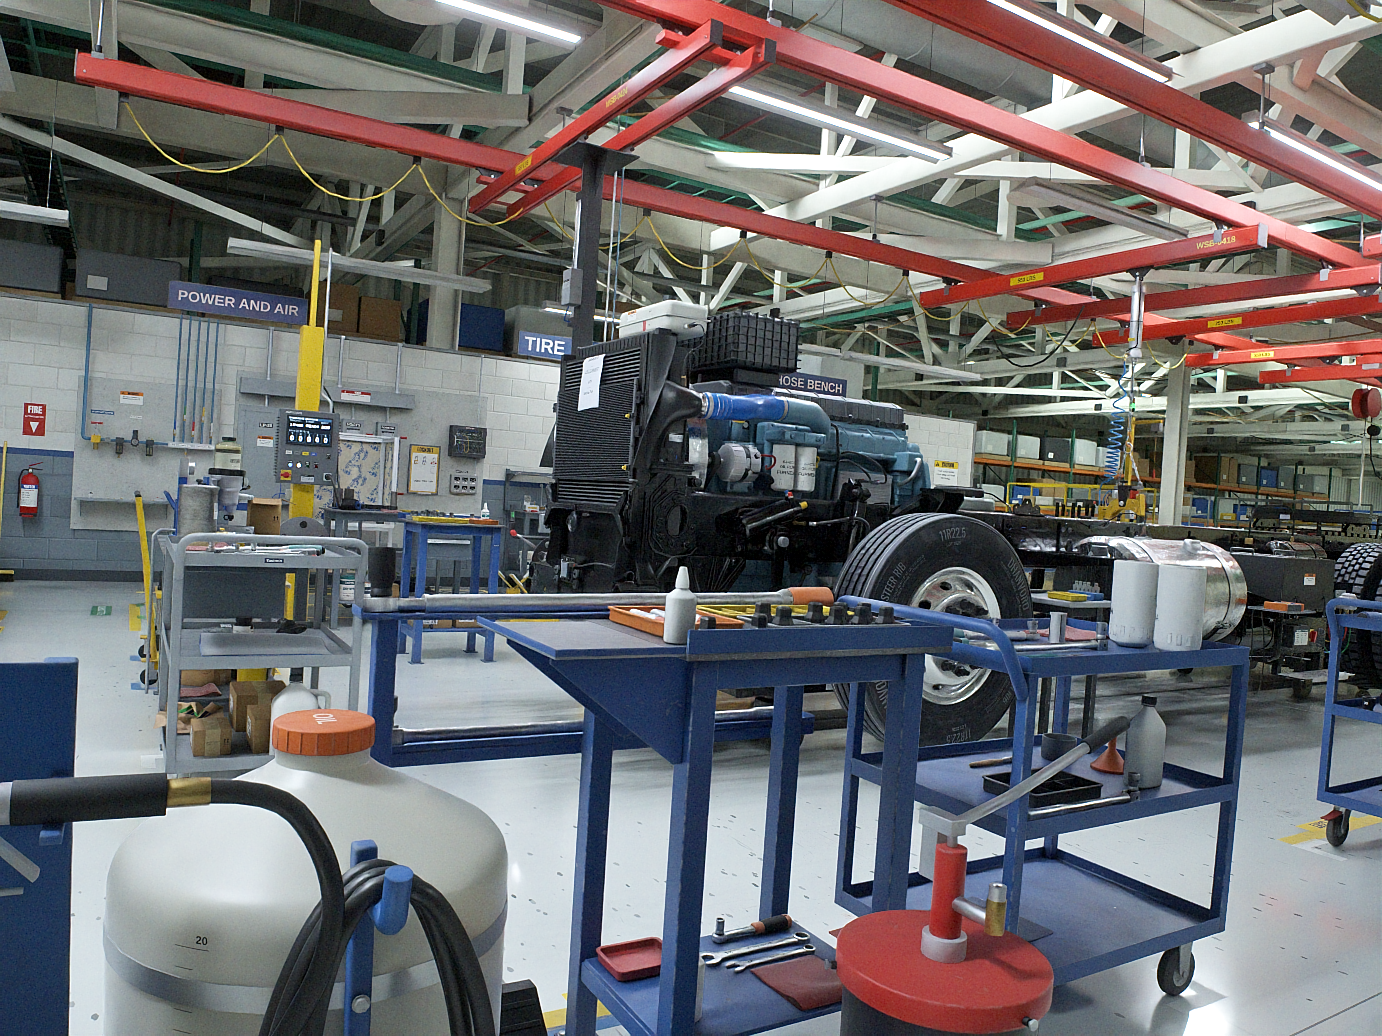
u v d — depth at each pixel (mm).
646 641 1709
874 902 1933
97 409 9088
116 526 9219
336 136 7392
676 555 4268
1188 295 9912
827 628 1741
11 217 7927
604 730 1989
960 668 4129
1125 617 2443
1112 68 5657
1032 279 9624
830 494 4905
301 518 7128
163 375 9378
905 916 1612
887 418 5198
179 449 9467
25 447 8820
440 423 10776
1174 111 5977
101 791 789
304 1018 861
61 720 908
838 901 2416
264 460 9749
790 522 4466
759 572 4787
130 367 9232
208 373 9582
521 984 1954
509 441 11213
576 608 1973
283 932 976
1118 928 2337
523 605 1913
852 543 4652
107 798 789
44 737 902
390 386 10479
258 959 971
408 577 6492
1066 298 11553
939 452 14632
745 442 4610
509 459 11224
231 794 844
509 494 11245
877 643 1802
